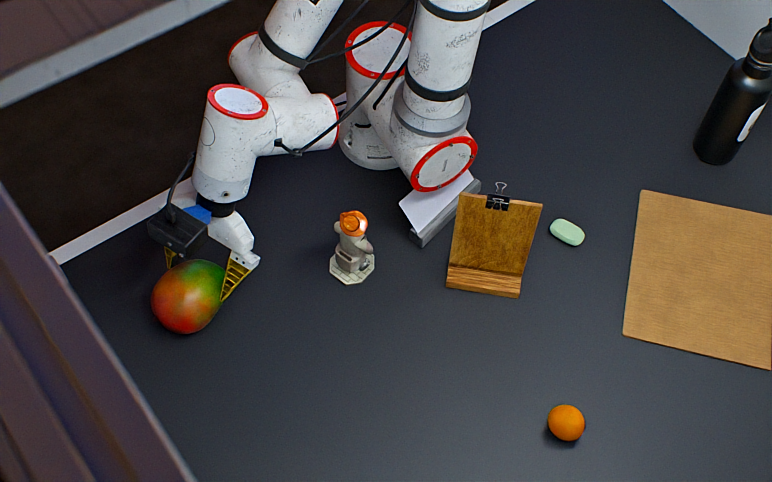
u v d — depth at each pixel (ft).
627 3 5.903
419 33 4.006
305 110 4.163
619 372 4.583
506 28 5.773
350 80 4.772
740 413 4.493
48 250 7.541
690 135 5.366
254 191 5.089
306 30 4.157
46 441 1.010
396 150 4.581
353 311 4.718
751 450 4.400
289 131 4.108
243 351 4.588
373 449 4.345
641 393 4.529
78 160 8.009
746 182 5.201
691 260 4.913
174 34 8.795
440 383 4.525
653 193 5.132
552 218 5.046
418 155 4.462
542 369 4.579
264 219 4.996
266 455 4.319
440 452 4.346
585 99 5.490
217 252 4.880
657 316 4.735
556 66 5.620
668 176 5.211
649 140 5.341
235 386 4.492
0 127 8.166
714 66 5.642
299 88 4.245
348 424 4.405
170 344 4.600
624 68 5.622
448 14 3.819
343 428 4.394
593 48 5.701
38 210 7.736
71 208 7.754
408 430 4.397
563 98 5.491
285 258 4.872
